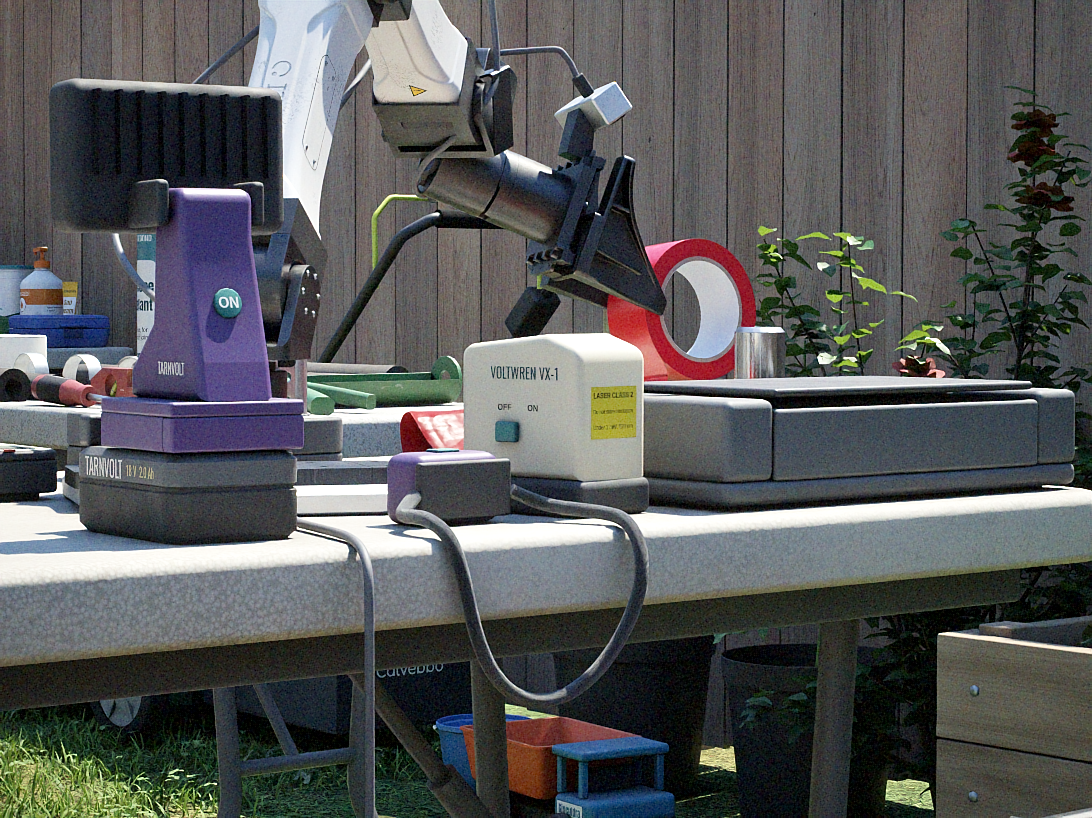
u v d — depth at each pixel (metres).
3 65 7.009
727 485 1.603
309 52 1.722
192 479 1.392
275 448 1.419
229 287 1.417
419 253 5.679
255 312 1.423
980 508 1.701
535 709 5.429
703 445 1.614
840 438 1.659
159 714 5.171
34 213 6.907
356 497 1.578
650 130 5.122
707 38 4.997
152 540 1.412
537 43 5.370
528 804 4.242
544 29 5.352
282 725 3.094
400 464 1.507
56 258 6.826
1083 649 3.453
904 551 1.655
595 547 1.496
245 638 1.353
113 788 4.798
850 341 4.743
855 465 1.668
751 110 4.914
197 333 1.401
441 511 1.500
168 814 4.510
